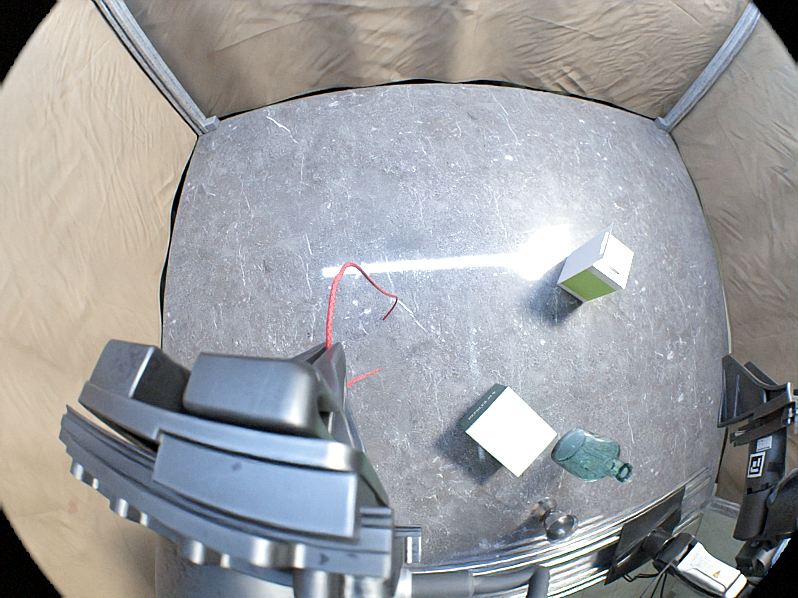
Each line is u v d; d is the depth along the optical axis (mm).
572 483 396
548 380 434
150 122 376
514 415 368
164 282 788
